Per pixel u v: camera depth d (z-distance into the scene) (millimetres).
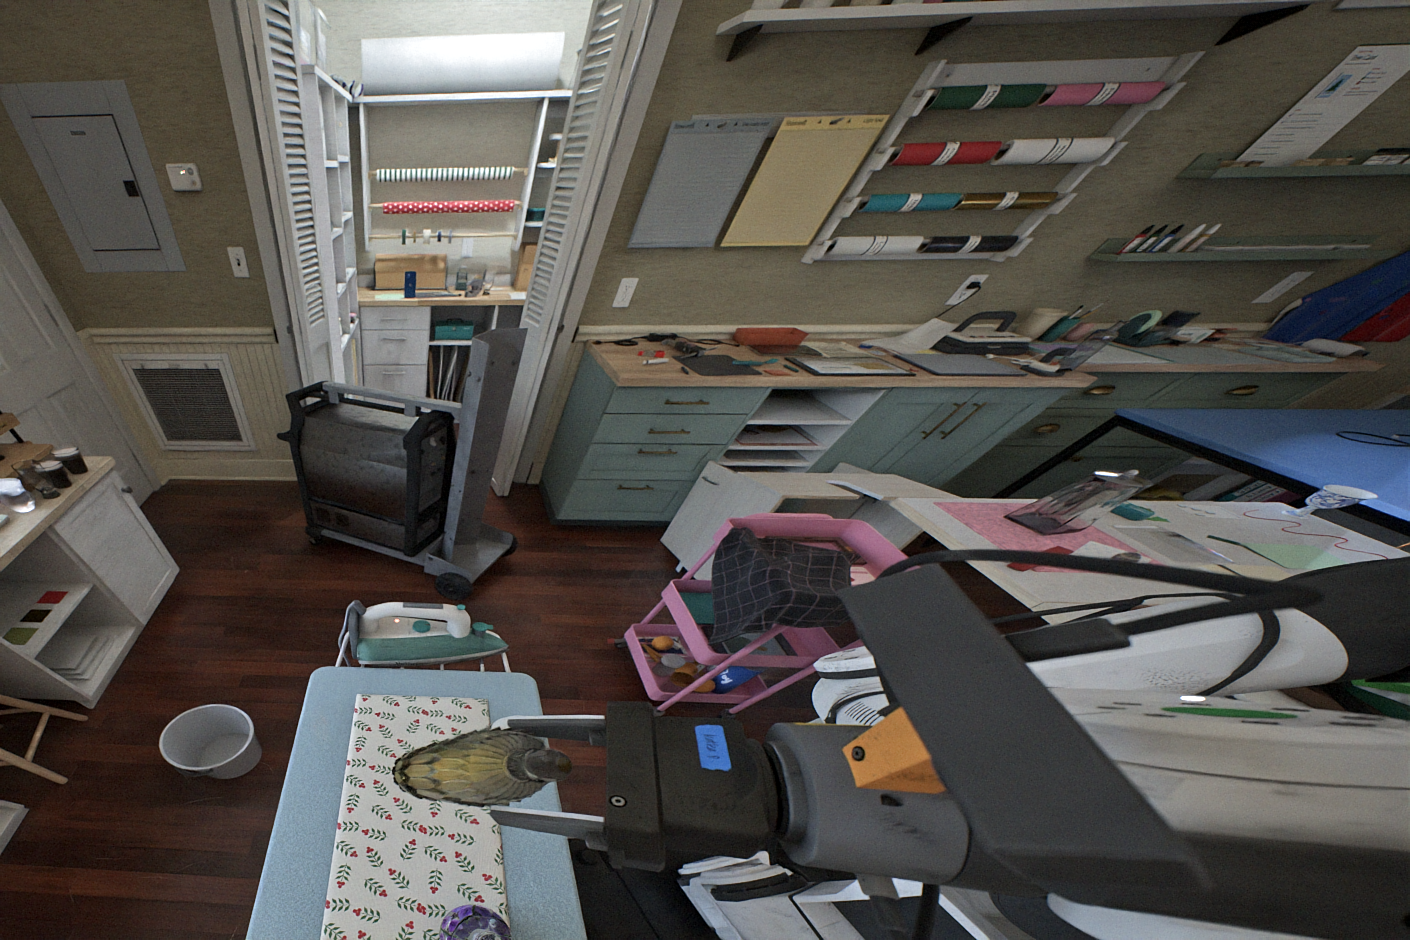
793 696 1693
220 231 1845
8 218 1748
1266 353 1759
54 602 1532
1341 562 942
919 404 1780
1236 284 1825
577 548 2364
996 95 1393
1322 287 1820
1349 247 1654
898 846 175
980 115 1479
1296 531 1024
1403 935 114
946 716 125
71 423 2149
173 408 2568
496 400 1555
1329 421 1576
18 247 1796
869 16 1230
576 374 2234
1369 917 115
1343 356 1736
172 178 1696
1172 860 88
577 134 1514
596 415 1949
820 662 400
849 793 181
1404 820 132
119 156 1662
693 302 1976
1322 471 1334
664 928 1054
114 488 1668
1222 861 128
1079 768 102
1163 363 1731
